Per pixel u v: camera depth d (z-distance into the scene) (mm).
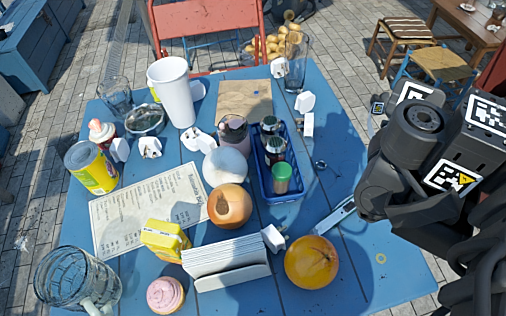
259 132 647
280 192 552
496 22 1521
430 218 189
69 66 2200
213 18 1049
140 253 503
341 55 2058
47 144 1678
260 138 648
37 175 1534
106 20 2662
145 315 439
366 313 426
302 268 407
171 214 547
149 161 629
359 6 2550
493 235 129
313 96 661
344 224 519
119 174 612
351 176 580
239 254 378
